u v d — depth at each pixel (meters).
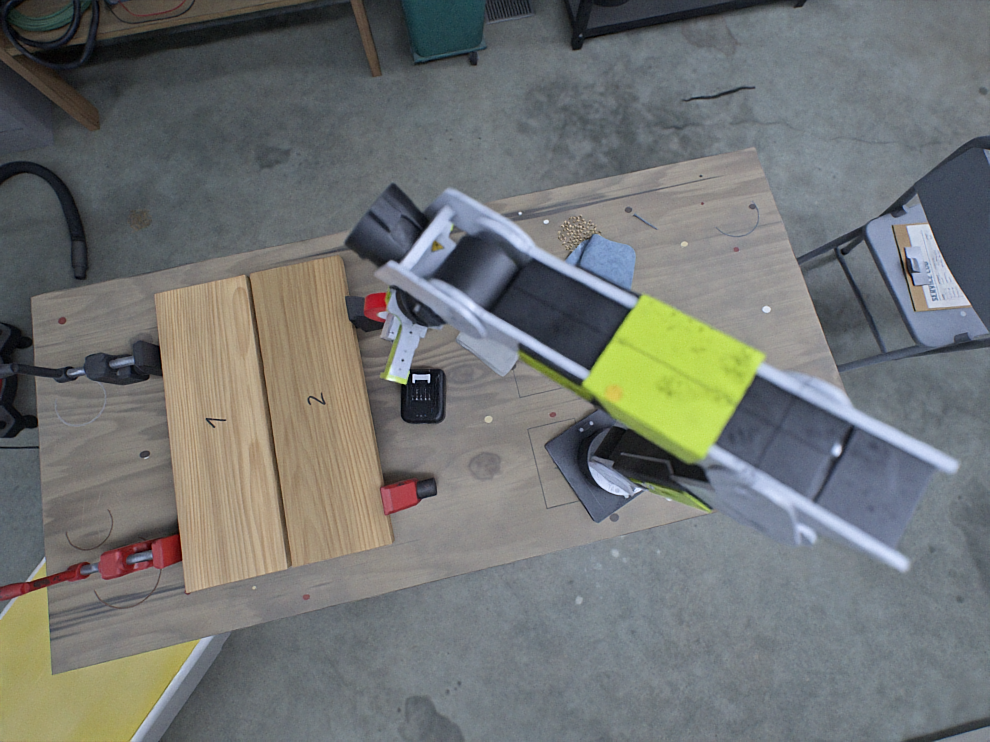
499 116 1.601
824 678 1.287
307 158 1.566
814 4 1.695
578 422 0.667
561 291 0.265
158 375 0.649
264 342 0.622
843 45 1.664
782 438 0.219
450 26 1.448
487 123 1.596
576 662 1.290
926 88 1.634
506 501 0.655
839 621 1.314
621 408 0.234
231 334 0.624
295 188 1.546
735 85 1.630
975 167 0.775
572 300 0.262
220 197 1.538
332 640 1.296
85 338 0.693
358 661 1.286
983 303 0.817
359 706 1.266
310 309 0.631
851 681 1.286
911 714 1.272
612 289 0.257
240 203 1.535
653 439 0.246
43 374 0.578
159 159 1.562
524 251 0.276
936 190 0.841
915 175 1.571
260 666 1.282
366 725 1.258
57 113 1.591
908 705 1.276
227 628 0.622
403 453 0.666
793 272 0.720
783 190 1.558
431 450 0.667
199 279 0.711
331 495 0.587
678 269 0.720
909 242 1.033
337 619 1.306
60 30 1.280
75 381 0.681
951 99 1.626
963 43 1.669
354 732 1.255
